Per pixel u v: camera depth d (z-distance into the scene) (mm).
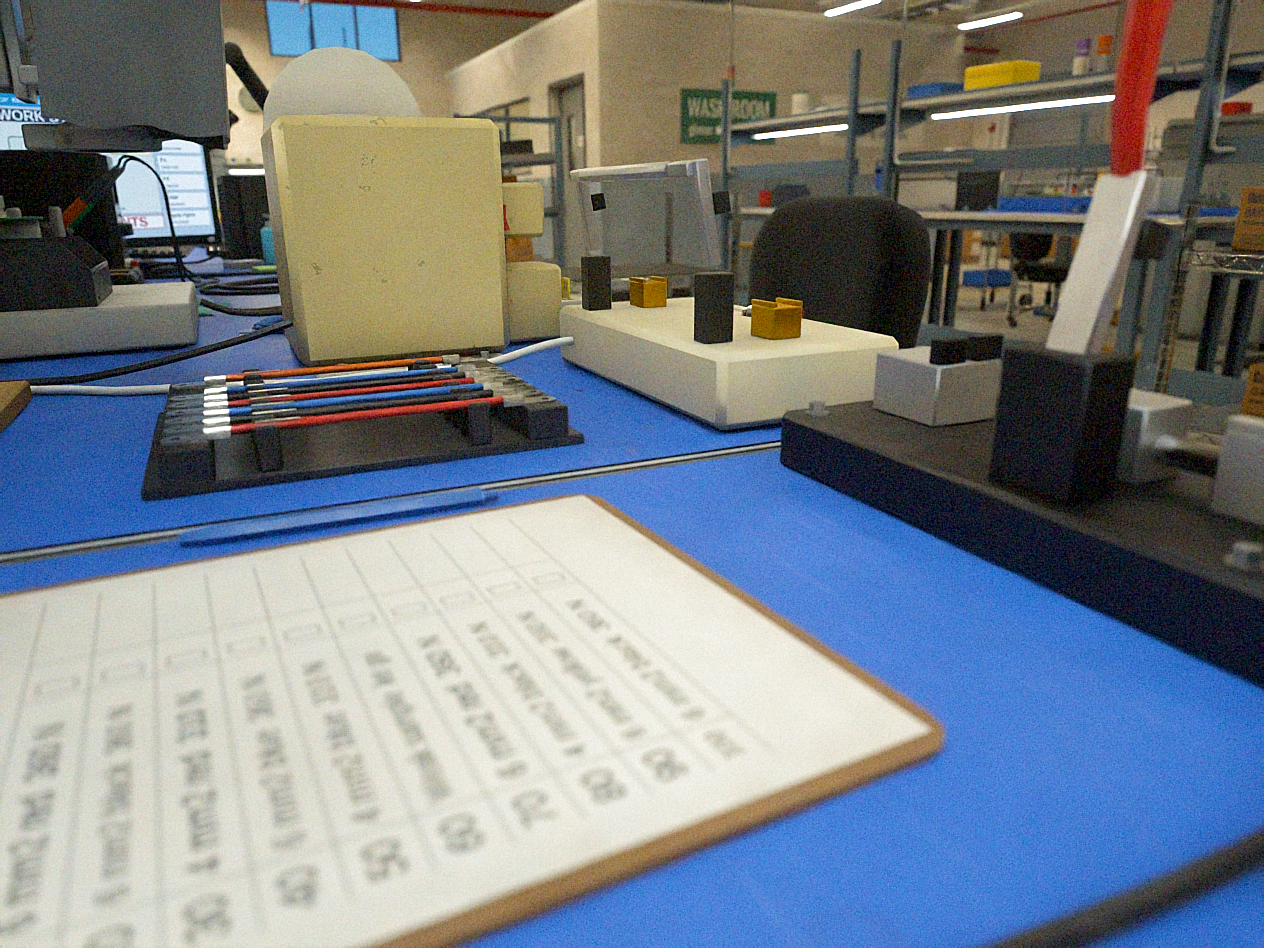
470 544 353
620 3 7915
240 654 270
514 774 212
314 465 452
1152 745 226
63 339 799
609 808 200
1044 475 320
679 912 175
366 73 829
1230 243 3595
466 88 11908
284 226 682
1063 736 230
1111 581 289
